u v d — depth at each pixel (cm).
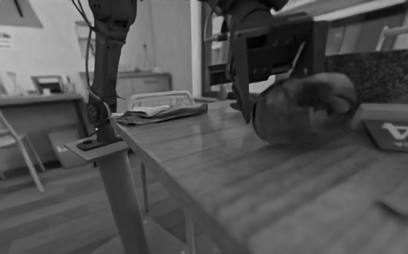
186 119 39.9
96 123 55.1
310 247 9.5
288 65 26.6
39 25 167.2
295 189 14.3
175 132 30.8
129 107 91.3
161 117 40.1
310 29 21.6
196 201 14.1
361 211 11.7
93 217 122.2
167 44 195.3
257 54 23.6
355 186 14.3
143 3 200.4
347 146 21.8
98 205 133.8
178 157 21.0
